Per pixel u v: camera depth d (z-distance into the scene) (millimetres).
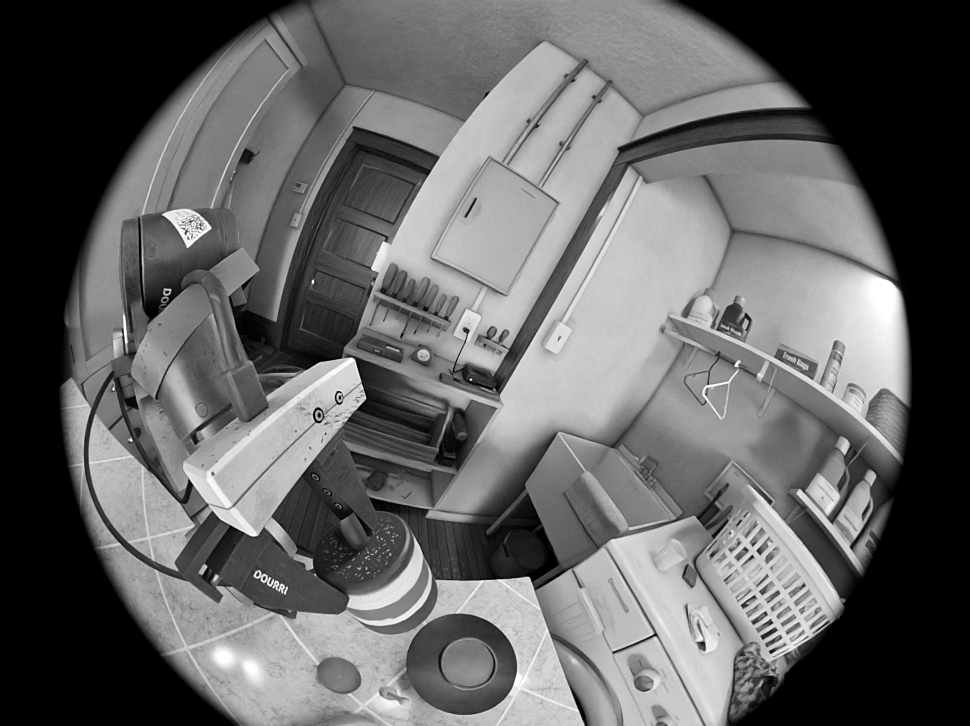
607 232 767
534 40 342
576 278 834
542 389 1035
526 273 895
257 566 55
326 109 895
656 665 149
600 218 735
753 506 293
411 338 915
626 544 390
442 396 1066
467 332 864
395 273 765
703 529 596
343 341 2044
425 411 1082
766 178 333
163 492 117
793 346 514
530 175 708
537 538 1218
